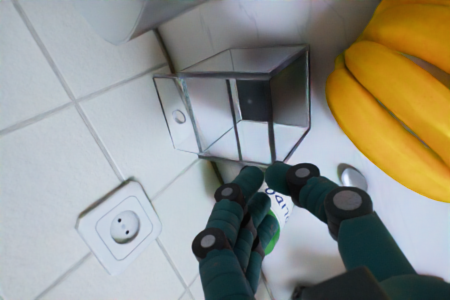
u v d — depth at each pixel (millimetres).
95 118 316
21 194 259
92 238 297
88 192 306
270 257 522
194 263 425
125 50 350
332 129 324
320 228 416
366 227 123
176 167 406
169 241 390
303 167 171
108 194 324
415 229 334
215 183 472
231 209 148
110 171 327
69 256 288
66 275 285
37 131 271
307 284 505
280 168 177
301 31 286
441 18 181
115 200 319
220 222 141
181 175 413
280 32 298
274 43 308
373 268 109
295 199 171
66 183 289
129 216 340
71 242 291
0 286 244
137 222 348
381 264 108
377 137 211
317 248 442
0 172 247
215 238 133
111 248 313
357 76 212
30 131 267
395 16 197
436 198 240
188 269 415
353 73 216
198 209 437
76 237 295
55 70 286
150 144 373
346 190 144
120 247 321
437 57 186
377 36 210
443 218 309
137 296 347
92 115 314
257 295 555
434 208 309
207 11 330
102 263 306
